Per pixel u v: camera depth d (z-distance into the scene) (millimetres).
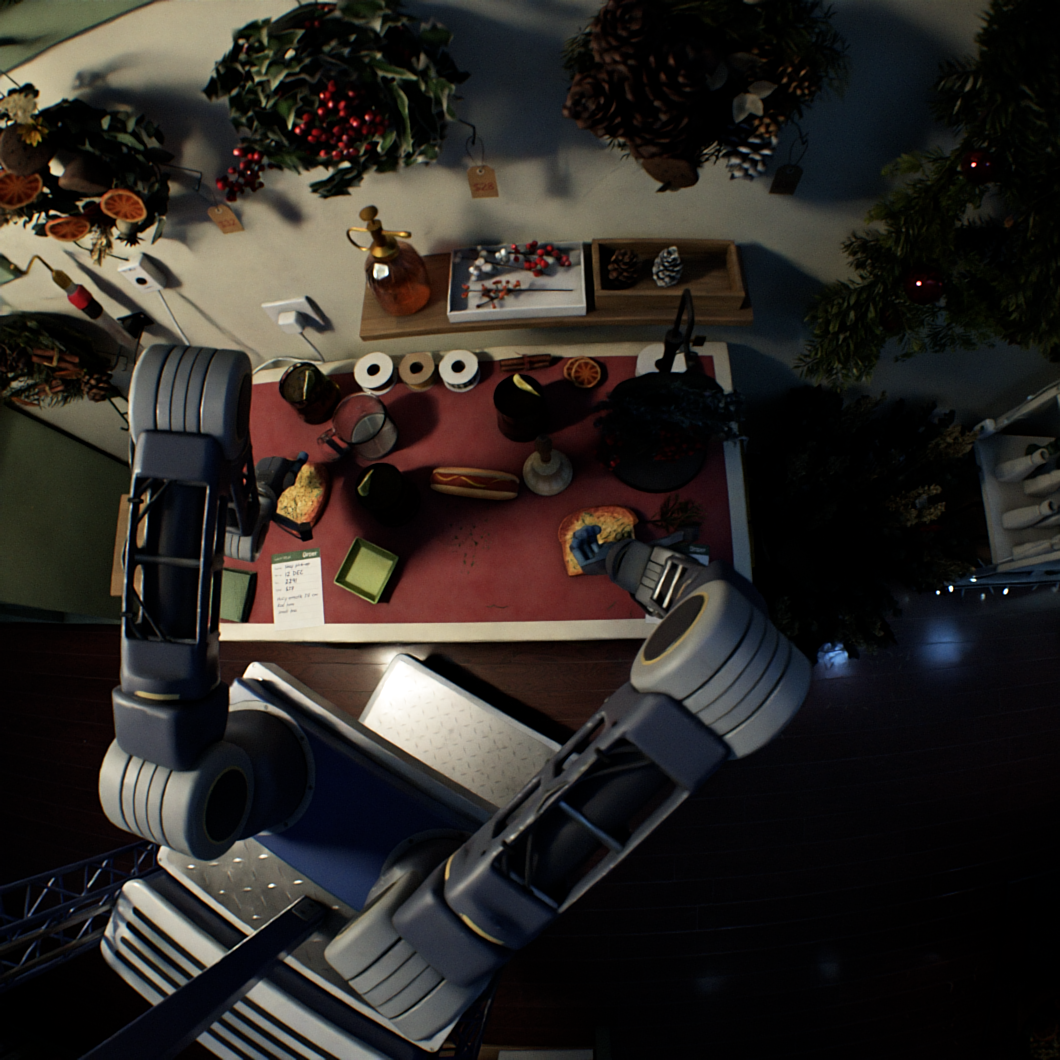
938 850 1501
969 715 1568
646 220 743
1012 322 678
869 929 1473
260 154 500
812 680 1621
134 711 432
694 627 377
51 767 1688
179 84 454
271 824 577
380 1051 567
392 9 367
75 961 1553
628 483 979
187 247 720
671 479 971
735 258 740
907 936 1457
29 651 1769
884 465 1247
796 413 1280
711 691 367
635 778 392
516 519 985
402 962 406
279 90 451
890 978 1435
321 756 638
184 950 579
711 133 533
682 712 378
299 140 500
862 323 731
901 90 478
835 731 1591
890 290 686
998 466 1261
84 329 868
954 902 1464
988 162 421
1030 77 285
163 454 432
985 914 1445
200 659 453
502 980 1512
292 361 1086
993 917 1440
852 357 770
